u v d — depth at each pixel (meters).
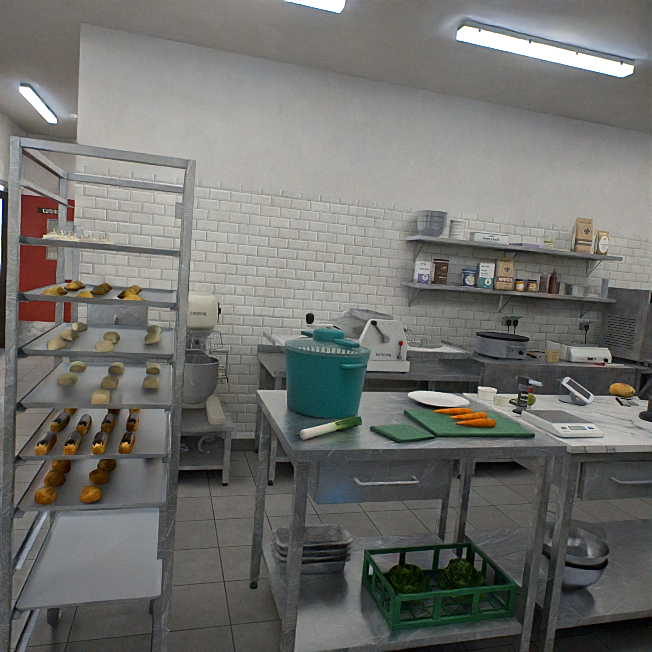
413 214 4.277
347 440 1.748
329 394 1.958
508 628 1.968
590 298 4.509
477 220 4.440
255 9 3.085
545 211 4.609
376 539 2.531
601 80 3.692
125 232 3.706
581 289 4.528
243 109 3.818
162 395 1.731
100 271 3.693
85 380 1.842
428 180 4.275
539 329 4.745
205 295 3.437
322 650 1.767
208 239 3.865
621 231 4.854
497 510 3.442
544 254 4.594
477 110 4.315
